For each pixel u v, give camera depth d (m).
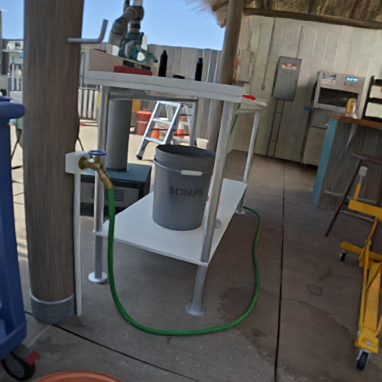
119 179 1.979
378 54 4.485
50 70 0.818
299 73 4.926
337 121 2.685
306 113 5.065
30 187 0.921
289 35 4.806
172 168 1.352
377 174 2.693
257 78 5.149
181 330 1.142
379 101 2.524
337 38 4.603
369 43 4.482
